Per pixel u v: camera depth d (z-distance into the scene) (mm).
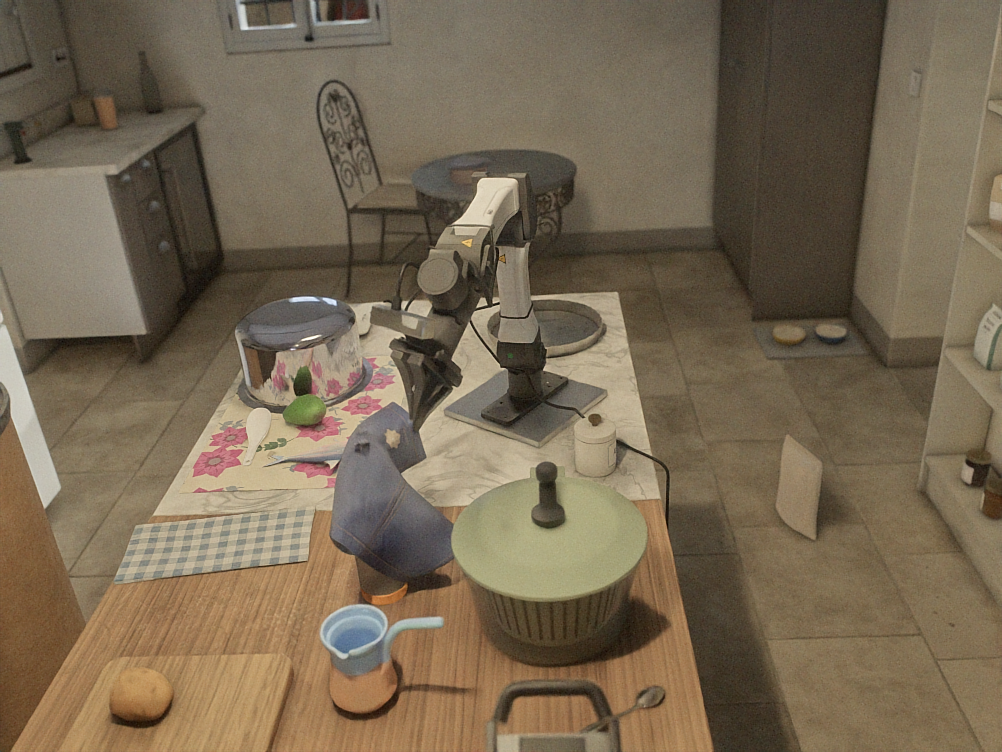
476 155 4124
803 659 2358
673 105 4656
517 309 1613
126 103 4713
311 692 1157
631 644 1199
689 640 1200
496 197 1416
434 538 1255
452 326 1262
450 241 1302
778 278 4066
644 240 4994
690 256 4930
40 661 2005
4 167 3787
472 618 1260
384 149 4795
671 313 4296
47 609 2020
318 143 4788
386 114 4711
